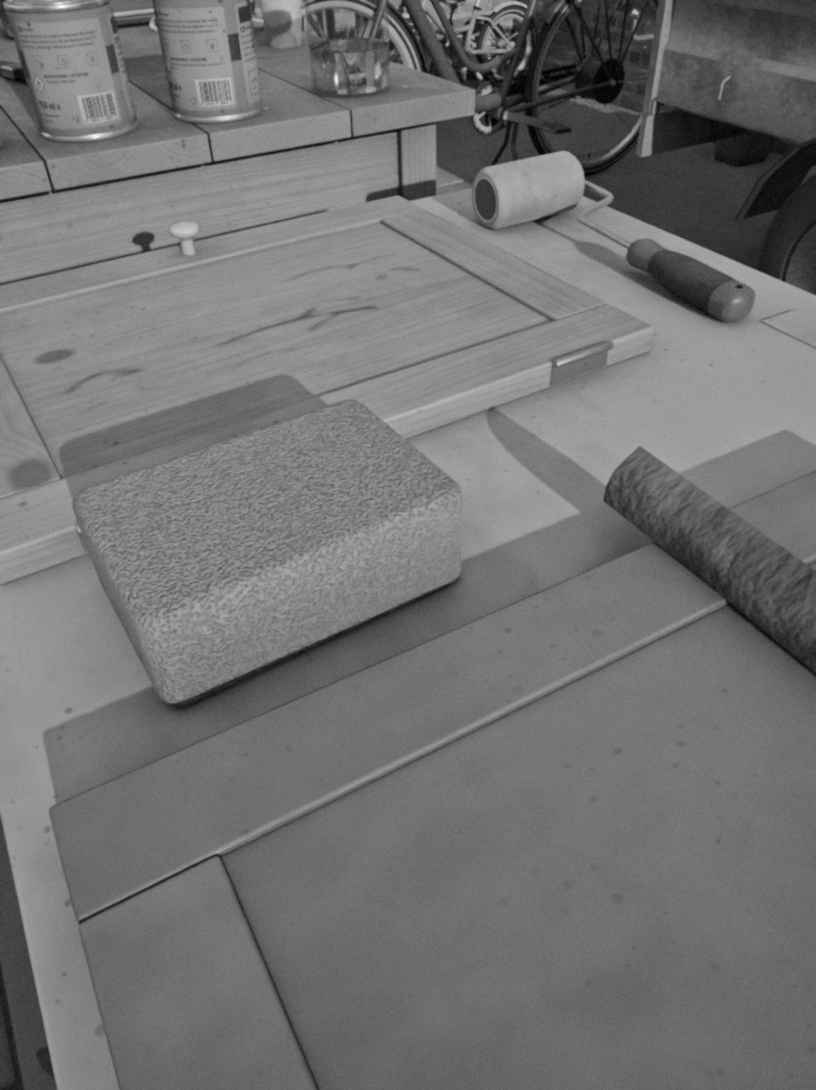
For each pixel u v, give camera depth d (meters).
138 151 0.824
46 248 0.879
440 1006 0.253
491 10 4.614
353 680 0.347
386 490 0.383
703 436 0.516
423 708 0.335
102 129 0.834
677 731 0.327
